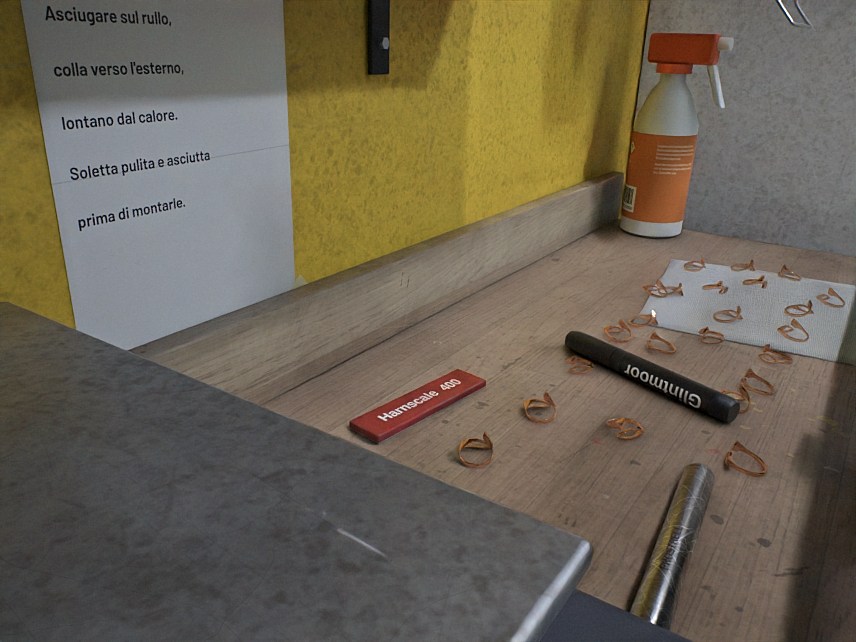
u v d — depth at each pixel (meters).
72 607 0.134
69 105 0.314
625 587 0.299
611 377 0.487
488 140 0.634
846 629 0.281
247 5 0.381
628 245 0.806
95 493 0.167
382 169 0.514
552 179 0.771
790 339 0.551
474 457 0.389
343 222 0.491
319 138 0.452
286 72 0.416
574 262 0.738
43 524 0.156
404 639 0.129
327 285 0.467
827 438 0.418
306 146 0.444
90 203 0.333
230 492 0.168
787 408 0.452
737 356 0.525
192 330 0.391
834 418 0.441
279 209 0.436
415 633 0.130
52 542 0.150
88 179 0.329
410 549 0.151
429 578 0.144
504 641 0.129
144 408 0.205
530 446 0.401
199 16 0.358
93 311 0.347
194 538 0.153
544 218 0.728
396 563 0.147
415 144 0.542
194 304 0.398
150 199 0.359
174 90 0.356
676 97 0.785
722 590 0.299
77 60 0.312
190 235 0.385
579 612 0.147
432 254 0.561
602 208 0.868
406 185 0.544
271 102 0.411
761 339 0.553
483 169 0.639
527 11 0.639
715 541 0.328
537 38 0.667
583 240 0.821
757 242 0.834
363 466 0.180
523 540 0.155
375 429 0.402
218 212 0.397
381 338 0.528
